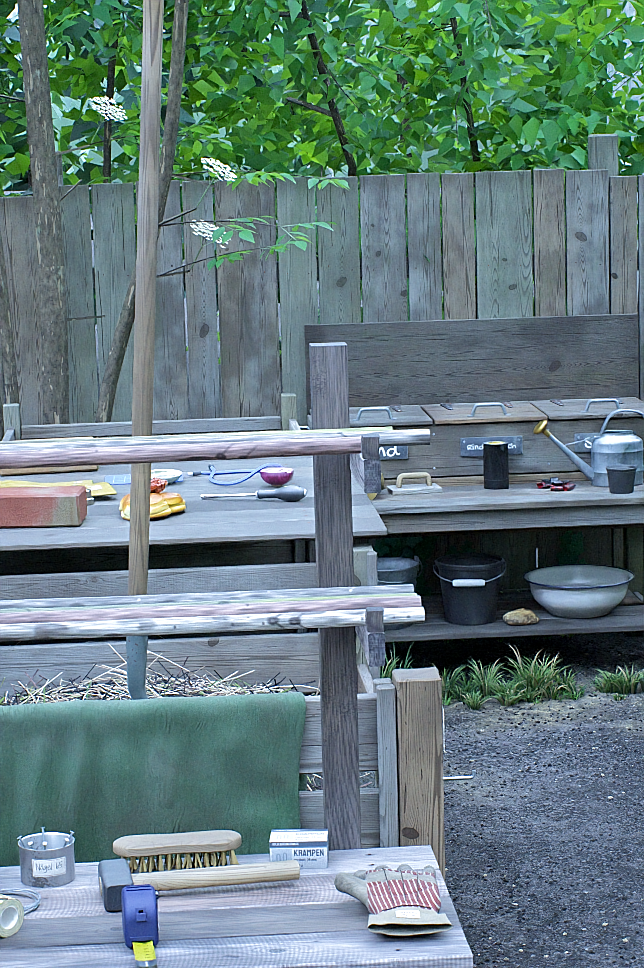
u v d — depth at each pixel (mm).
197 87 7822
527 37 8177
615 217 7618
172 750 3435
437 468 7206
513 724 6623
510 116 8269
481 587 7080
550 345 7567
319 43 16939
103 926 2917
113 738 3427
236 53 8075
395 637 7003
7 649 4488
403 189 7550
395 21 8301
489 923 4990
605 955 4779
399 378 7545
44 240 7085
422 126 8283
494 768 6177
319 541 3130
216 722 3429
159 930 2897
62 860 3075
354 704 3170
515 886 5228
